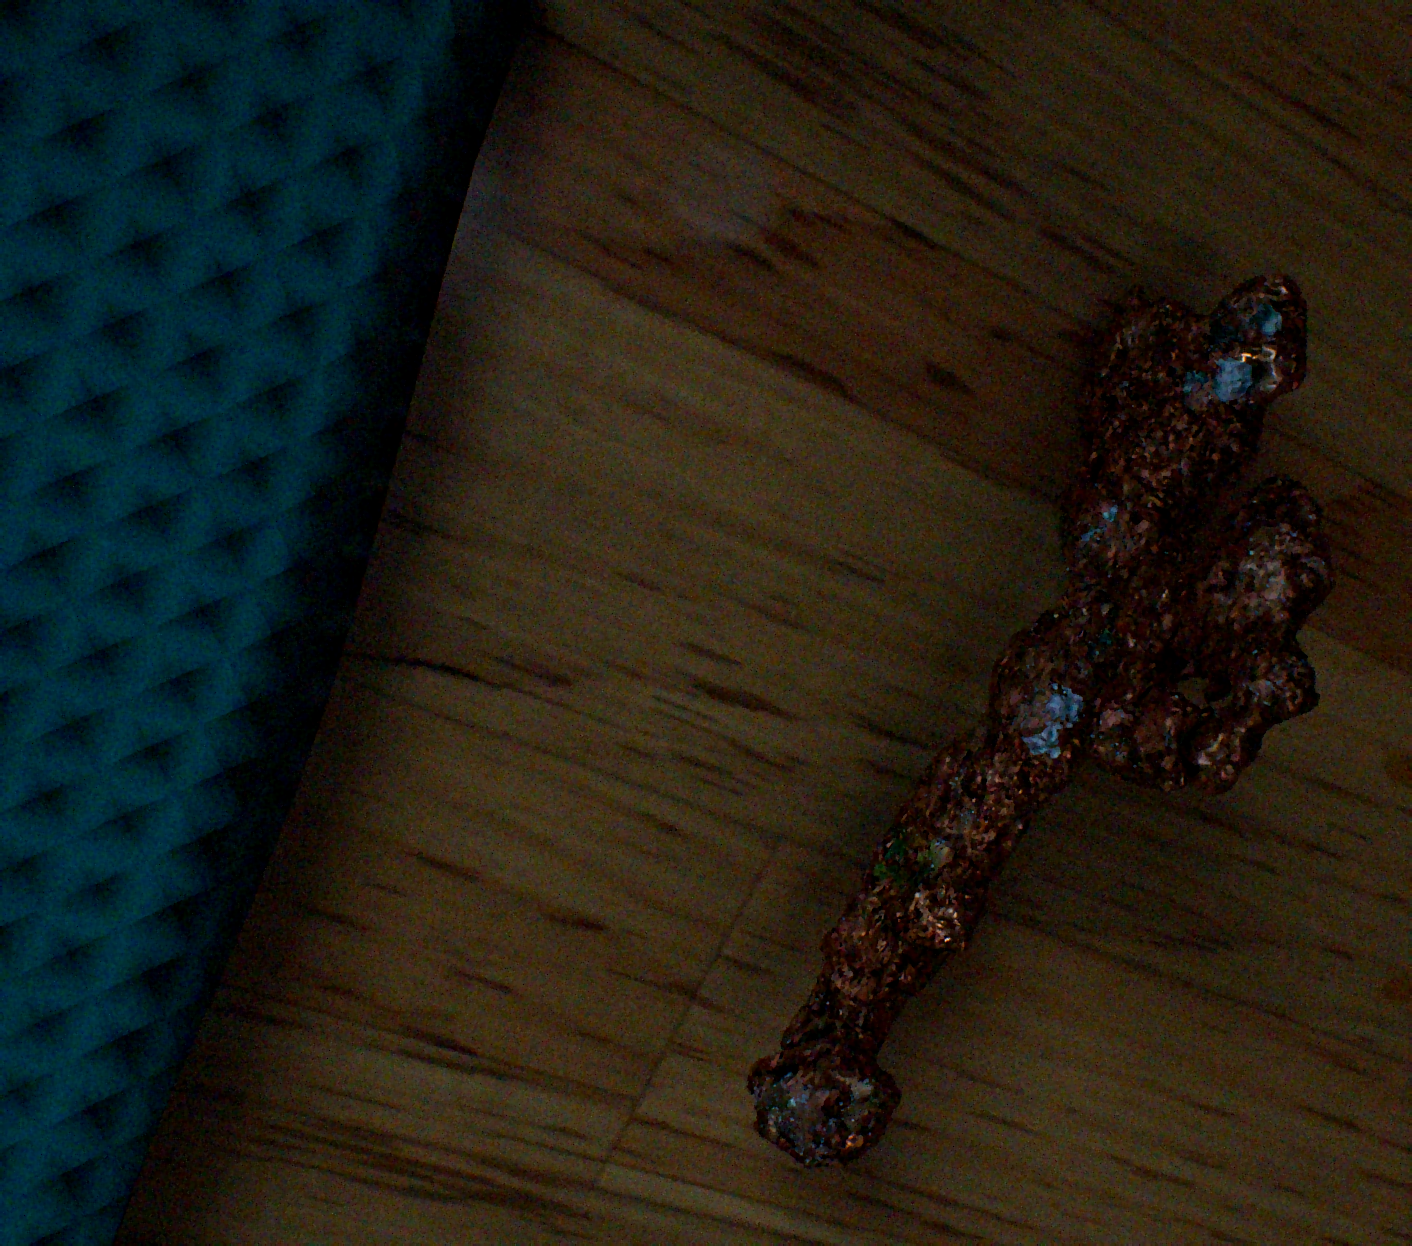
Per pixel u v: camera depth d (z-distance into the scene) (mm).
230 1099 193
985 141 187
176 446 160
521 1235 209
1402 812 232
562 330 179
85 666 164
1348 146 200
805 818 205
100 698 165
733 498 190
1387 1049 244
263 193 156
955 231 189
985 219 189
